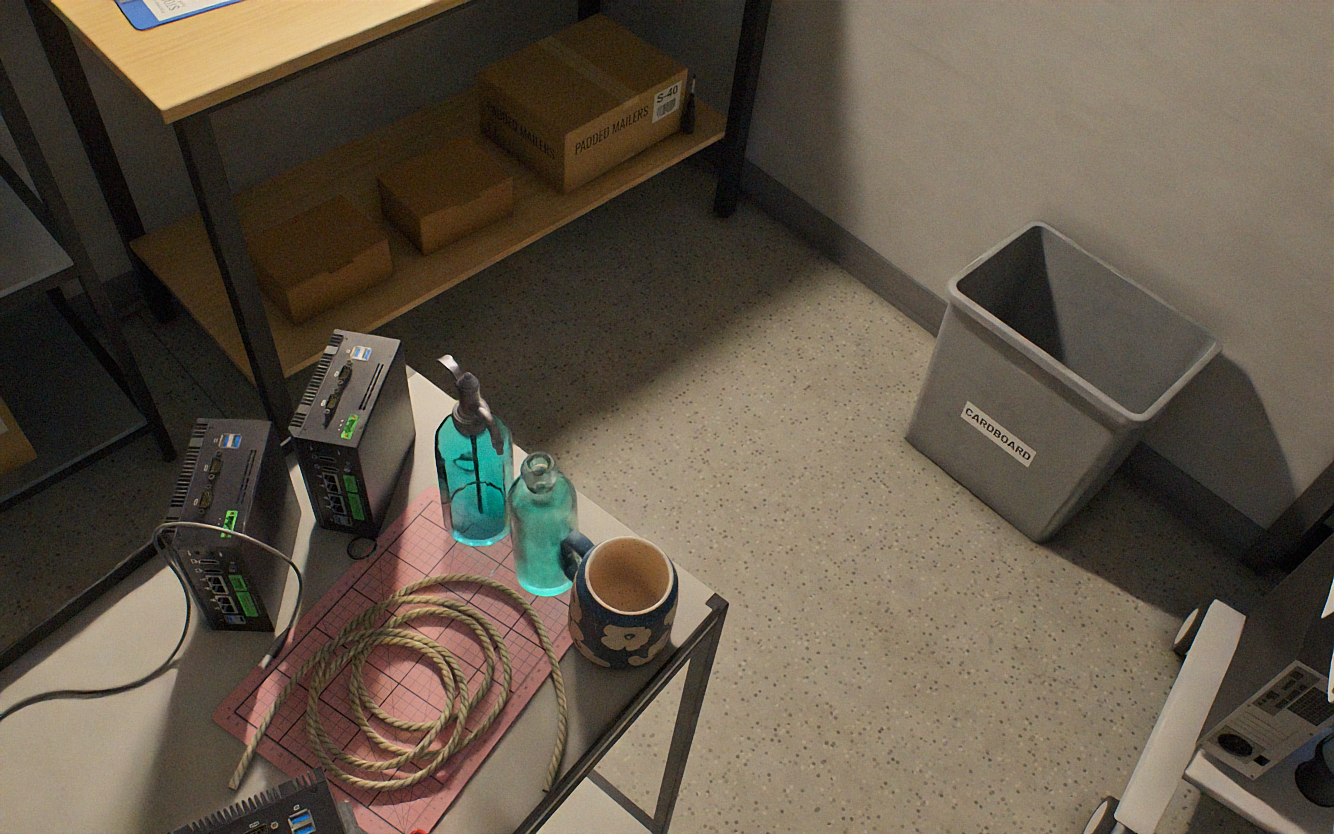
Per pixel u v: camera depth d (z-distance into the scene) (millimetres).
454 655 1012
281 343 2049
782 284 2598
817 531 2180
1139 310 2039
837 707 1955
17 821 899
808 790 1859
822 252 2670
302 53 1526
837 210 2569
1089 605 2122
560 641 1029
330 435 973
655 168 2436
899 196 2402
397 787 929
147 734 950
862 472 2277
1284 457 2025
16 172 2028
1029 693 1999
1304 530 2059
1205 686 1842
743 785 1857
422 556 1073
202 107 1468
